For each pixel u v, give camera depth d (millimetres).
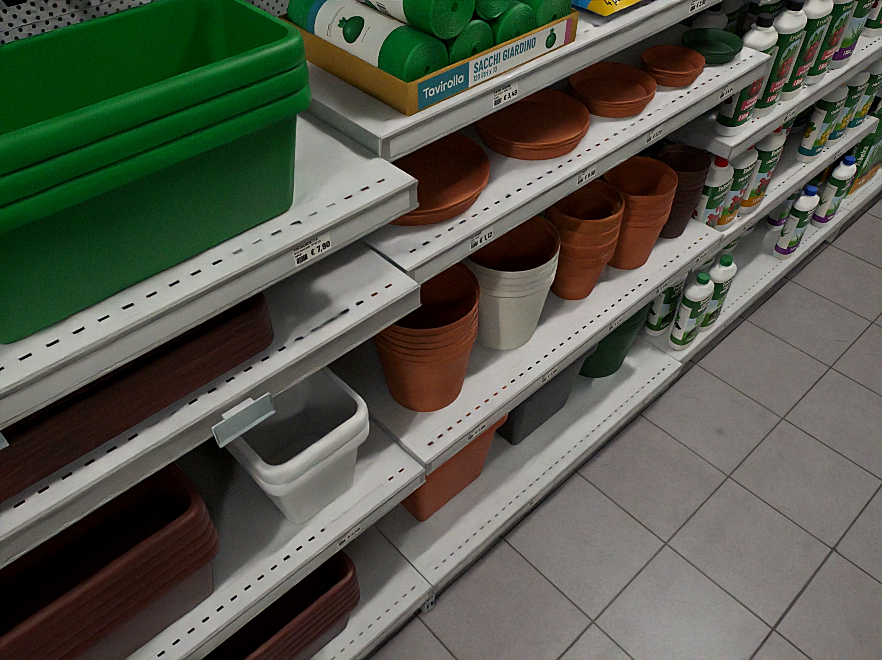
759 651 1673
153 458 810
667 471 2019
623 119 1298
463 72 951
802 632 1704
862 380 2256
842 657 1664
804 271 2625
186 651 1082
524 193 1135
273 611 1487
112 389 748
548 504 1945
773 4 1717
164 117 625
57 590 1048
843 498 1959
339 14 965
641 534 1882
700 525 1901
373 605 1596
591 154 1216
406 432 1349
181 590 1053
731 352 2341
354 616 1578
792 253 2431
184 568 992
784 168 2199
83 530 1060
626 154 1270
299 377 915
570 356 1507
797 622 1720
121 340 694
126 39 731
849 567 1819
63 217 624
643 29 1169
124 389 756
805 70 1758
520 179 1163
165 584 984
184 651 1083
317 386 1228
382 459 1325
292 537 1214
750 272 2392
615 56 1480
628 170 1639
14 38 951
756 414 2161
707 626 1713
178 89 619
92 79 725
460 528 1728
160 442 804
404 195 869
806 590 1776
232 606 1131
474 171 1162
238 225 779
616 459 2047
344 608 1409
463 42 937
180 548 962
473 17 944
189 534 960
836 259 2674
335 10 971
